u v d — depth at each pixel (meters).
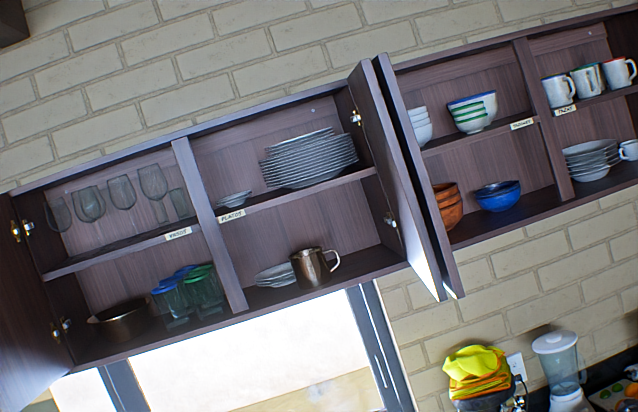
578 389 2.043
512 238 2.200
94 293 2.050
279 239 2.099
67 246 2.026
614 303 2.273
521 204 2.027
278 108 1.878
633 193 2.240
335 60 2.080
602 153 2.004
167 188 2.046
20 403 1.432
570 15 2.152
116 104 2.020
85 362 1.736
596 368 2.266
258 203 1.771
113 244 1.965
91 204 2.023
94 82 2.005
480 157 2.146
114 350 1.781
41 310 1.650
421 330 2.195
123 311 1.967
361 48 2.085
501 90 2.133
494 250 2.201
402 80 2.078
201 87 2.042
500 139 2.148
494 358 1.990
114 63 2.003
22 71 1.970
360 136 1.839
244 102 2.062
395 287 2.174
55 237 1.958
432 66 2.084
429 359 2.211
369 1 2.074
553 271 2.230
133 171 2.013
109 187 2.025
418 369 2.211
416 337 2.196
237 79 2.052
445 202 1.938
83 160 2.021
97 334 2.040
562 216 2.214
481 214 2.075
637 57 2.012
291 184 1.825
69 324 1.765
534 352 2.252
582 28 2.129
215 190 2.063
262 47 2.051
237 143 2.041
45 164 2.012
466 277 2.196
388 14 2.084
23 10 1.939
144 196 2.040
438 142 1.933
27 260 1.657
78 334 1.852
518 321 2.233
